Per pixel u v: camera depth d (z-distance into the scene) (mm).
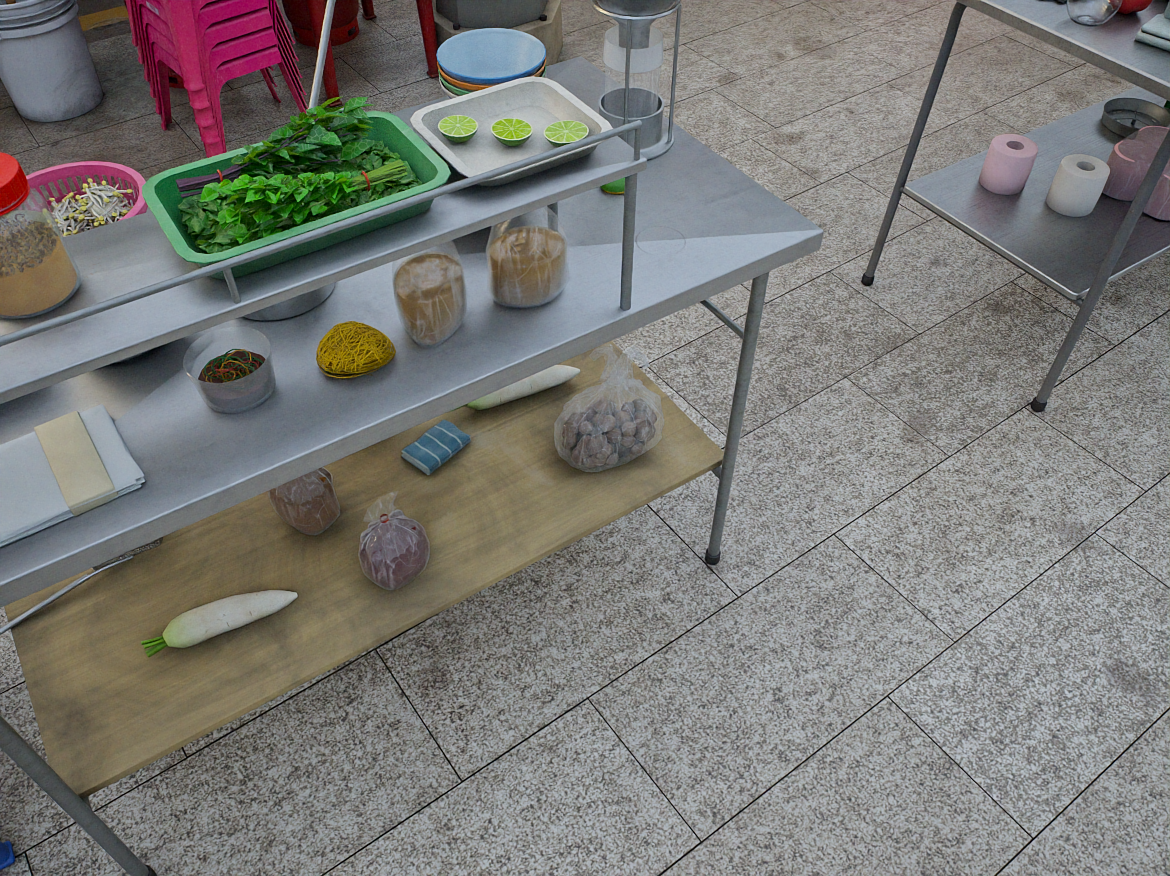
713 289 1224
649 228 1281
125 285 869
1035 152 2099
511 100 1081
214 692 1356
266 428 1030
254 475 987
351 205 924
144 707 1340
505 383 1114
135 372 1089
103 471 965
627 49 1273
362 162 966
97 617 1438
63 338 820
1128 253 2012
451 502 1590
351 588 1475
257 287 867
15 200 778
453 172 997
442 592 1470
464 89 1370
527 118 1069
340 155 979
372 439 1049
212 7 2492
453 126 1024
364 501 1591
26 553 918
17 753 1099
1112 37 1670
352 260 895
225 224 860
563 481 1622
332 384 1077
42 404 1053
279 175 870
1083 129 2353
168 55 2647
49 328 769
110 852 1327
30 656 1393
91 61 2964
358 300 1177
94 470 966
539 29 3052
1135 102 2399
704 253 1244
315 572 1494
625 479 1625
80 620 1434
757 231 1277
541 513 1575
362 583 1481
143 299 855
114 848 1325
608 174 1000
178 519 966
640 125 984
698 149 1416
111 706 1340
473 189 976
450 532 1548
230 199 860
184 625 1376
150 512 952
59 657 1392
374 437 1049
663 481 1623
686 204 1319
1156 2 1768
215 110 2635
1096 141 2315
